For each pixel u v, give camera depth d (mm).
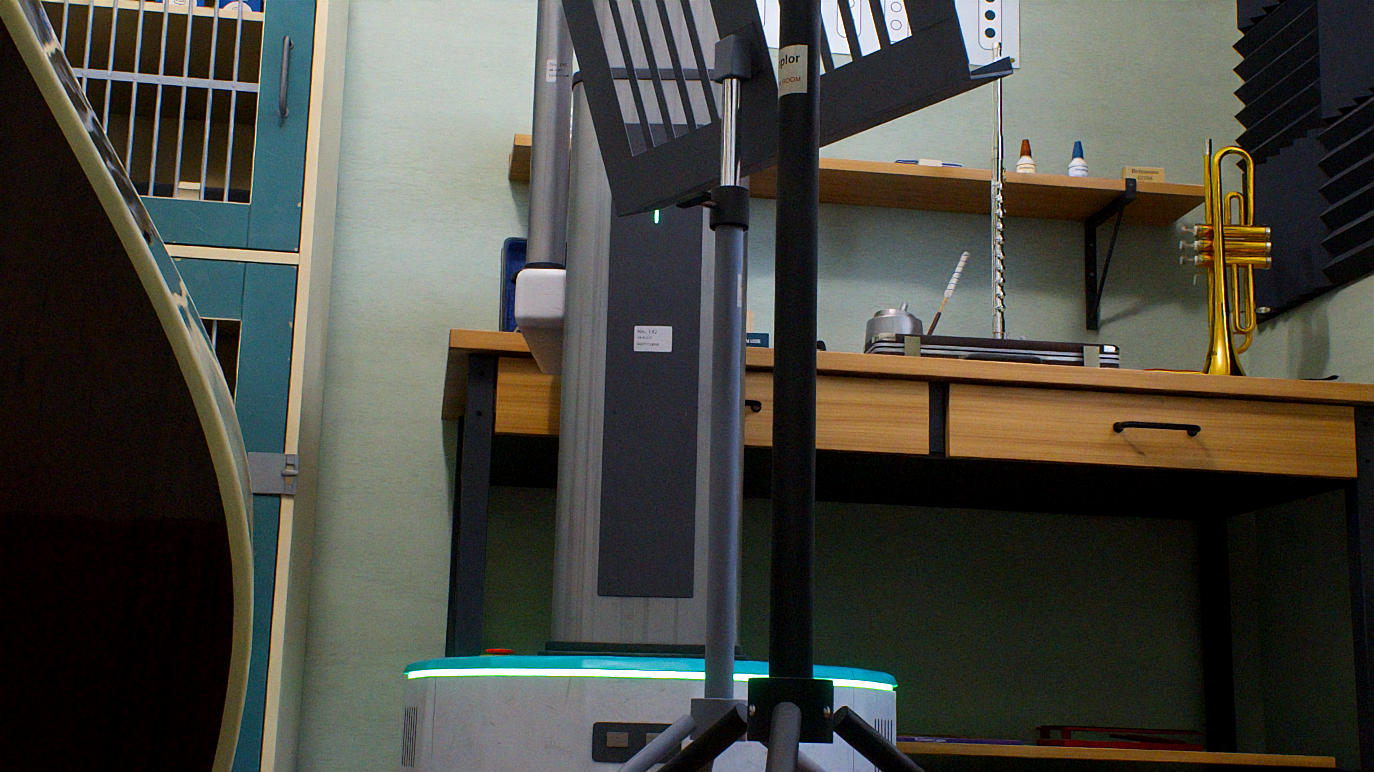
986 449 2657
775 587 971
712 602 1477
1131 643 3261
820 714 947
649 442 2088
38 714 233
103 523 234
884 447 2633
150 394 235
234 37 2770
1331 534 3069
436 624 3070
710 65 2200
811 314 1001
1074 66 3472
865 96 1491
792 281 1002
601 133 1784
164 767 237
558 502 2099
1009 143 3419
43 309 231
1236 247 2997
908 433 2643
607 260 2137
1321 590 3092
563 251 2309
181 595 236
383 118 3232
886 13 3427
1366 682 2696
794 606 965
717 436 1505
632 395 2100
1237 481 2798
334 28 2856
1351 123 3028
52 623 233
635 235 2140
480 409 2559
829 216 3331
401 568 3080
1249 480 2785
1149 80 3491
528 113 3278
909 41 1441
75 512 233
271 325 2574
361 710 3023
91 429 233
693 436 2088
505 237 3225
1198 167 3471
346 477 3095
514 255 3057
